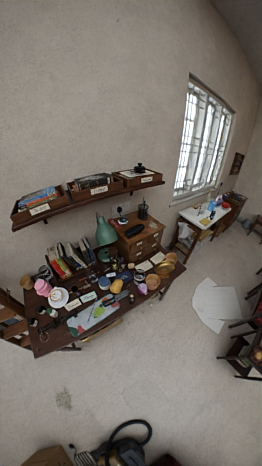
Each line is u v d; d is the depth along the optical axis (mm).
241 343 815
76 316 634
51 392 596
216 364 812
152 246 985
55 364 820
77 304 694
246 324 1063
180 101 654
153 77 464
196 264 1820
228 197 2122
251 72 622
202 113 895
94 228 966
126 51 300
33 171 503
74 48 210
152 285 810
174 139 865
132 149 748
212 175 1823
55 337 537
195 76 540
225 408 444
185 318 1244
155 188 1089
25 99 279
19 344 727
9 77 174
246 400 433
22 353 814
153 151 841
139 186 692
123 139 672
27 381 610
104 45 244
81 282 826
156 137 776
